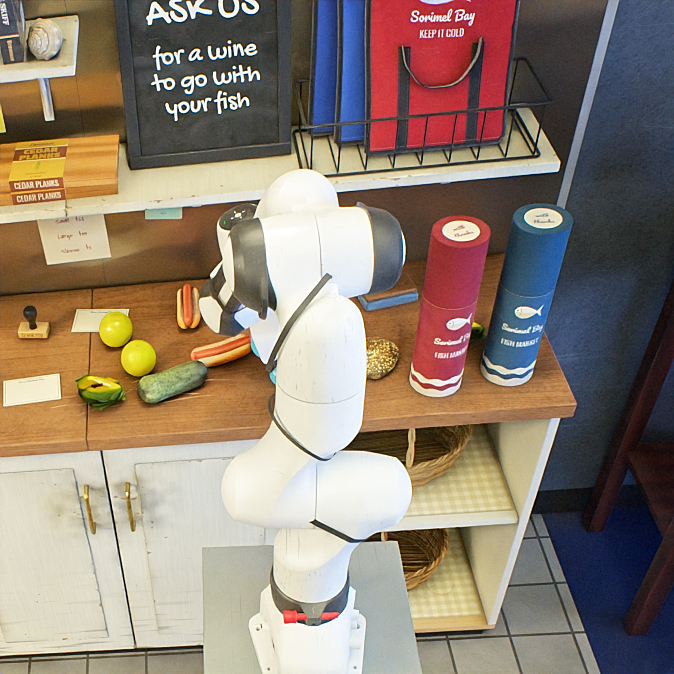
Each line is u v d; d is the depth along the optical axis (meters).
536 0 1.700
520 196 1.985
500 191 1.977
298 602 1.458
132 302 2.110
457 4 1.610
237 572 1.680
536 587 2.564
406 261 2.105
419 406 1.803
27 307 2.021
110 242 2.076
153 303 2.099
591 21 1.726
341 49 1.681
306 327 1.134
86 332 2.058
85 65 1.793
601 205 2.001
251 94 1.741
